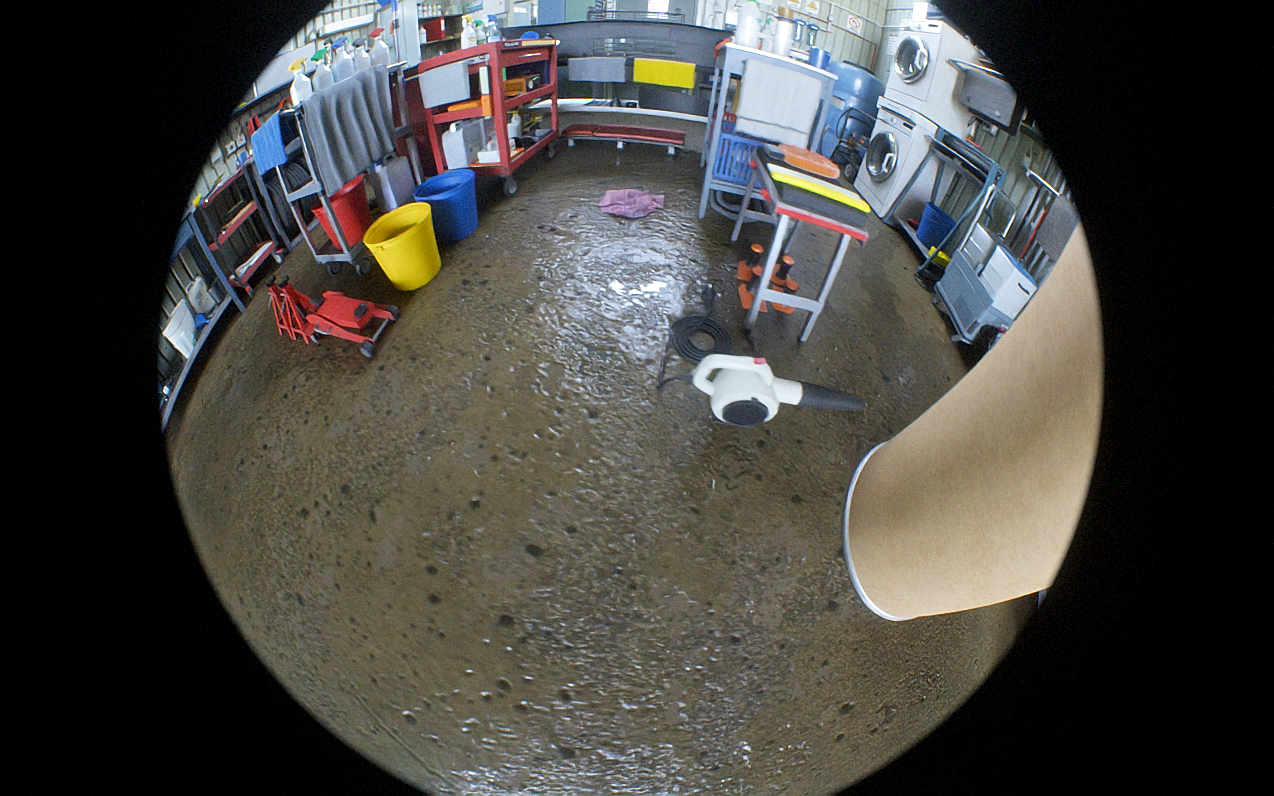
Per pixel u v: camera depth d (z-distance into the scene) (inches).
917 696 12.15
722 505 28.48
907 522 18.05
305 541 20.69
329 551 21.07
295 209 31.39
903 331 44.28
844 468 30.54
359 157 31.59
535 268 46.52
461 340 38.23
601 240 51.33
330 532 22.30
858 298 47.86
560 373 36.09
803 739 13.00
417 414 31.90
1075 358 5.02
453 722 13.58
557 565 24.64
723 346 38.99
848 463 30.86
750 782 10.31
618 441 31.90
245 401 28.69
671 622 22.10
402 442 29.78
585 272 46.26
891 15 44.00
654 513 27.92
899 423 33.85
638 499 28.57
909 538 17.33
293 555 19.10
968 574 10.84
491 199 60.56
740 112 37.18
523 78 50.63
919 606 15.49
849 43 69.96
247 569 14.67
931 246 56.70
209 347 34.00
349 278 45.94
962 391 16.92
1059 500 4.85
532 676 18.29
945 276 45.07
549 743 13.98
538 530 26.31
